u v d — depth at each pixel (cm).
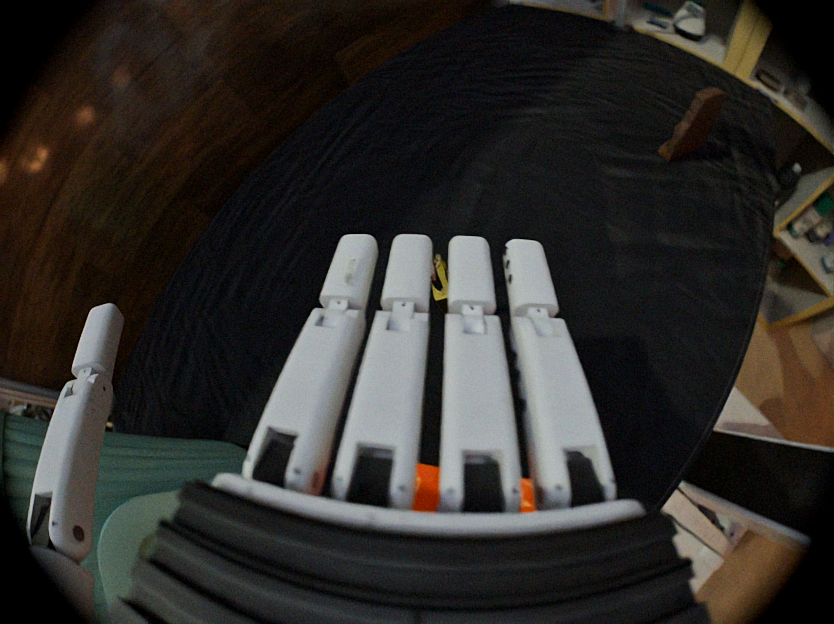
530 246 9.0
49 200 17.9
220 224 44.2
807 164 26.1
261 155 45.8
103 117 19.3
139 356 42.0
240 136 40.1
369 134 39.3
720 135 23.0
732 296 18.4
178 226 41.0
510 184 29.3
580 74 33.1
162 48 19.6
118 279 35.3
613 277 23.2
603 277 23.5
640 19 37.6
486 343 6.7
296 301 32.3
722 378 16.9
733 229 19.8
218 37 24.7
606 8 37.8
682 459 16.3
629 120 27.9
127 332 41.5
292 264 34.4
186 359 36.0
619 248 23.7
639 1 44.7
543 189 28.0
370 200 34.1
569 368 6.0
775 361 58.3
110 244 31.1
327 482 24.5
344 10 34.4
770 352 60.4
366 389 5.8
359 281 8.5
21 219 14.4
